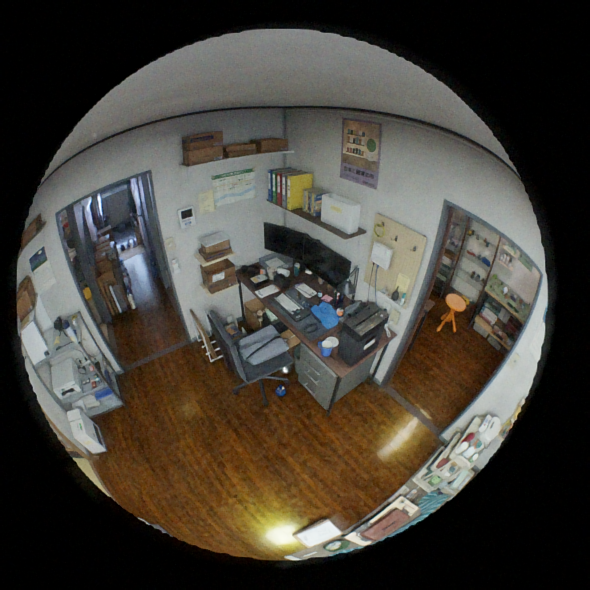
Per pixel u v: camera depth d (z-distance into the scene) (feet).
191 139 5.212
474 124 1.139
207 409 7.411
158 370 8.457
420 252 5.172
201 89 1.721
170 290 12.038
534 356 2.734
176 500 4.787
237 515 4.687
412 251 5.350
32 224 3.243
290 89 2.316
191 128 5.623
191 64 0.732
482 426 3.495
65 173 3.894
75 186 4.396
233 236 8.344
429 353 8.916
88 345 6.792
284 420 7.201
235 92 2.375
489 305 8.873
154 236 10.331
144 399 7.450
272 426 7.041
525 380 3.009
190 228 7.305
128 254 15.737
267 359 7.084
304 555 3.223
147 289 12.123
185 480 5.422
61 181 3.925
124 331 9.844
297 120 6.558
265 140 6.348
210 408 7.447
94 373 6.011
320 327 6.896
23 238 3.016
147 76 0.651
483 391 4.442
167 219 6.718
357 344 5.396
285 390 7.774
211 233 7.815
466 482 3.730
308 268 7.949
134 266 13.868
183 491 5.104
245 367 6.919
